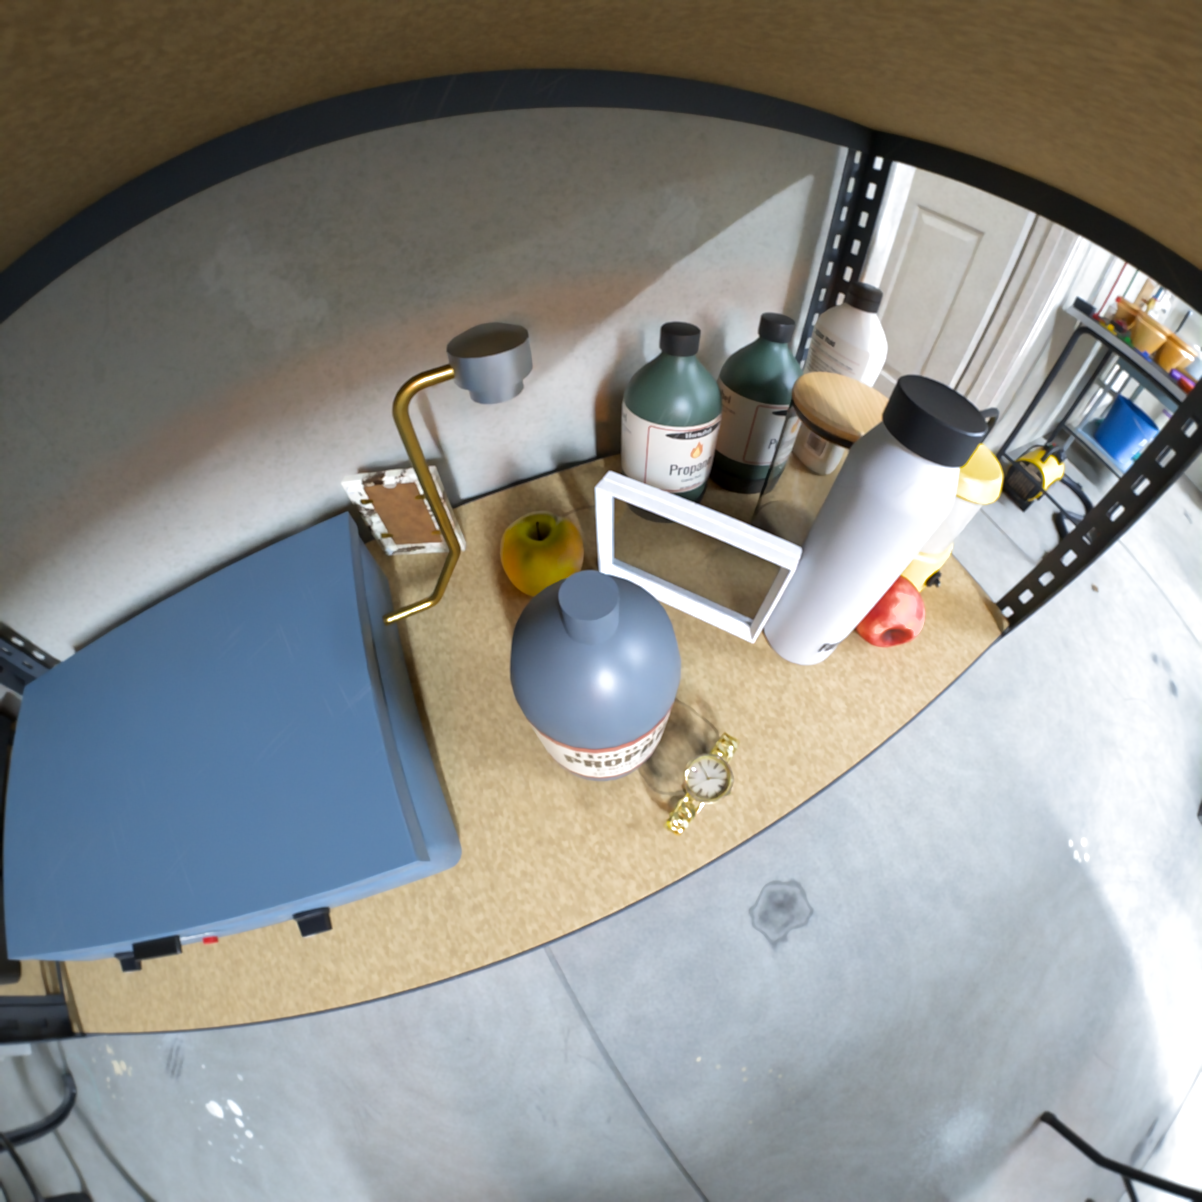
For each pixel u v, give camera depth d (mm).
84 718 211
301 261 235
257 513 378
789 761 337
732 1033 540
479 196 264
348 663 264
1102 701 877
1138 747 780
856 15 57
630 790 324
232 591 293
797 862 722
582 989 590
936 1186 258
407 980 229
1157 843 606
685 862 293
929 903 650
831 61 110
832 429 307
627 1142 411
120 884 150
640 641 206
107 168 63
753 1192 329
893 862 707
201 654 259
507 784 322
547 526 379
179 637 265
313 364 306
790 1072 484
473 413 436
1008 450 1542
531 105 201
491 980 589
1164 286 140
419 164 222
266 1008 191
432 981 231
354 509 447
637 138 267
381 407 376
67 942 106
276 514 393
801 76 151
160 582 350
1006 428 1301
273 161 164
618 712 199
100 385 189
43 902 114
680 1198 331
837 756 338
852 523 249
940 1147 320
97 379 184
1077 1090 295
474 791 317
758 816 312
